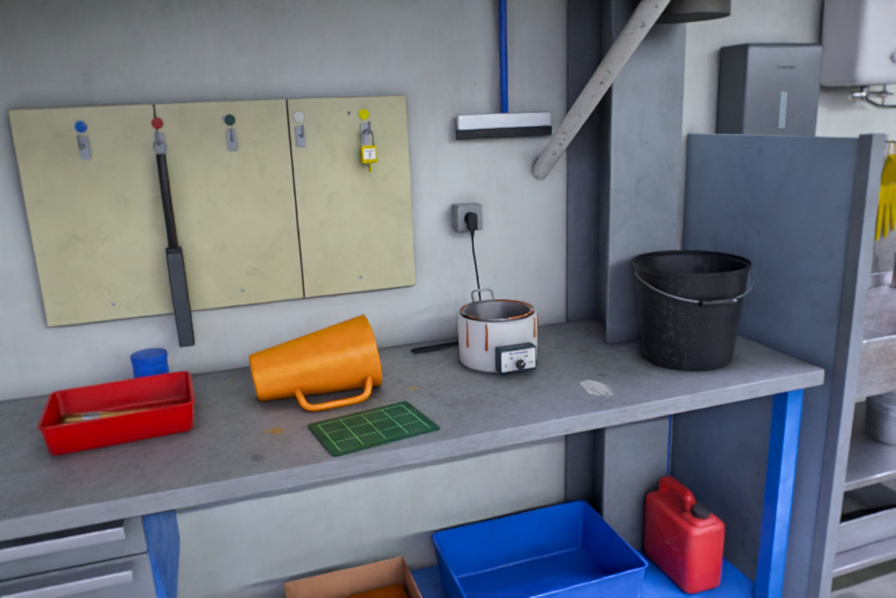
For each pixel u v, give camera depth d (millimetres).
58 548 1244
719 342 1732
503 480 2285
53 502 1259
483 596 2015
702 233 2183
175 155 1725
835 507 1818
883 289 2547
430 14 1868
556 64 2012
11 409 1689
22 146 1617
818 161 1729
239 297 1854
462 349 1851
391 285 1979
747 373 1731
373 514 2164
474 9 1902
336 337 1666
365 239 1925
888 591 2251
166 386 1691
